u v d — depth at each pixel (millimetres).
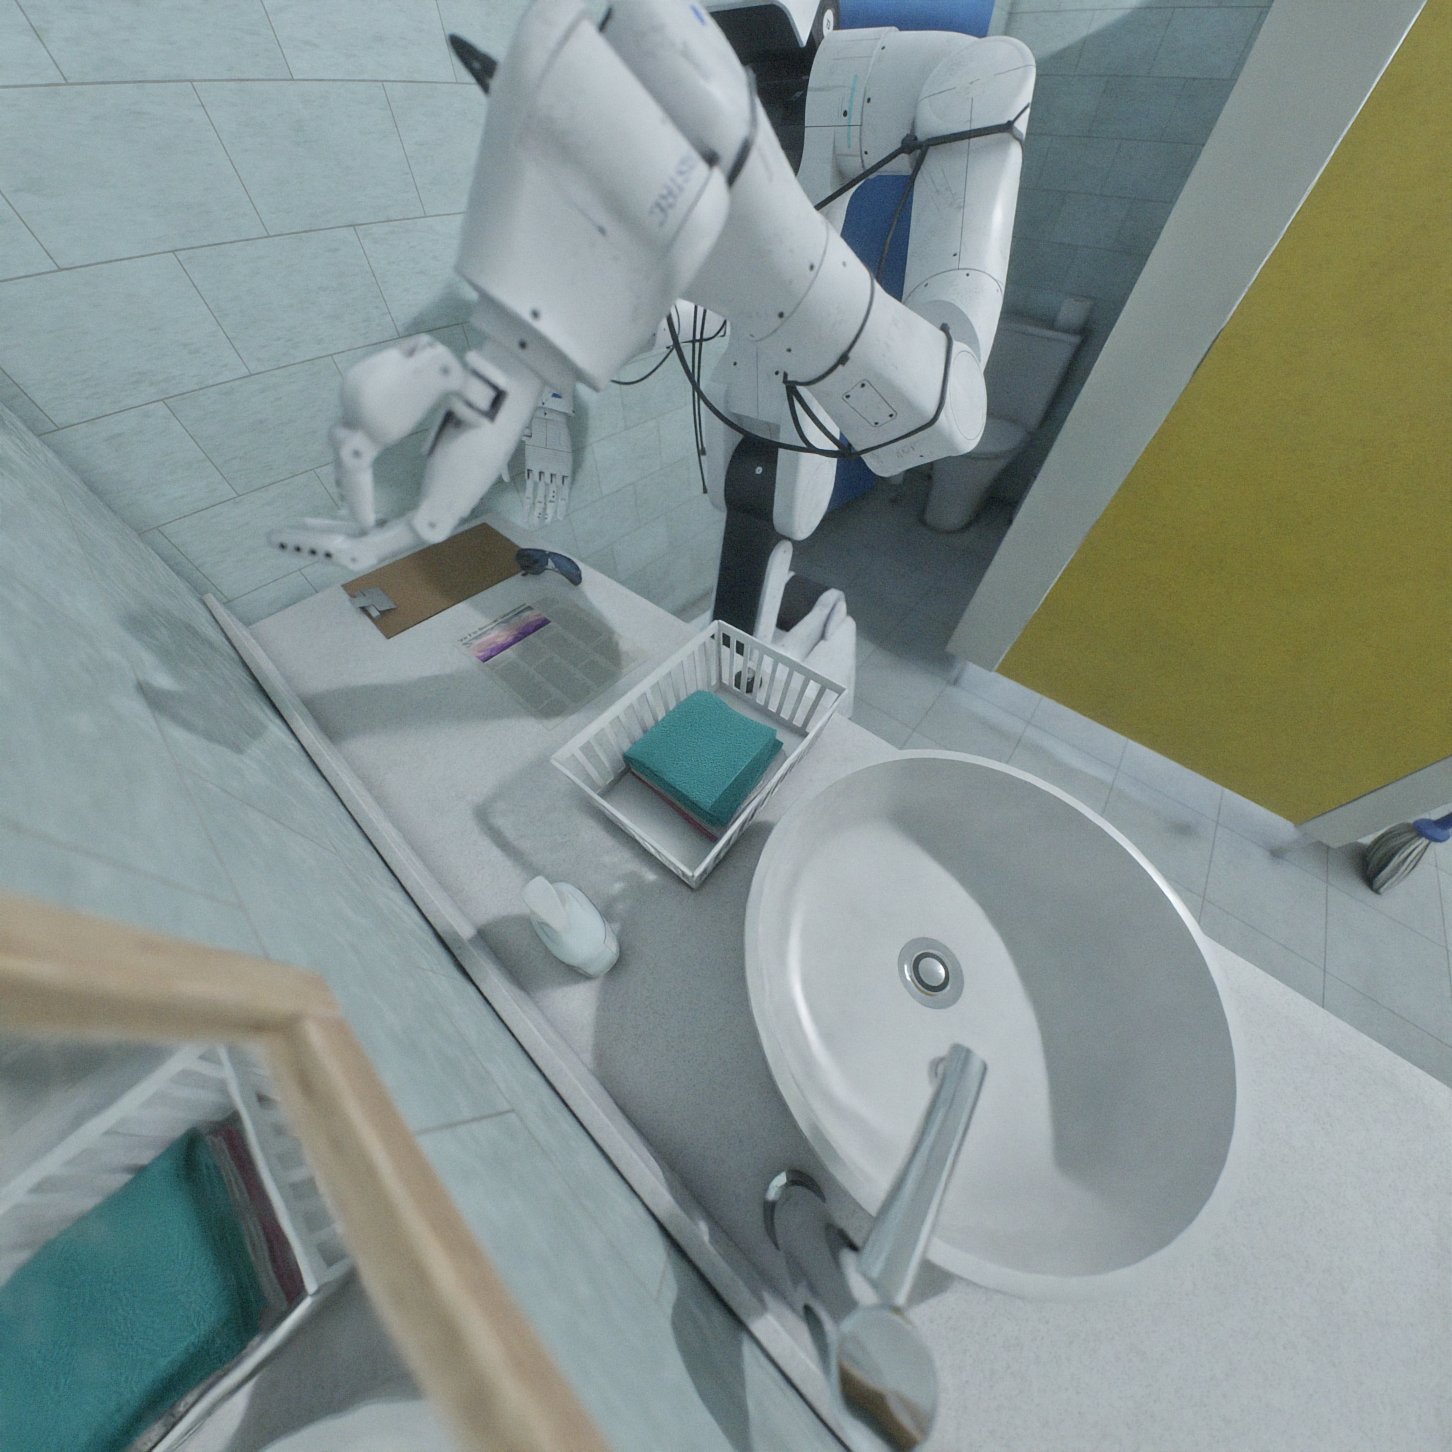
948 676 1720
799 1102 309
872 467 450
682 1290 262
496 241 189
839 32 405
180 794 233
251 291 644
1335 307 698
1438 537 765
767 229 252
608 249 198
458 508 233
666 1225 313
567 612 836
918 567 2144
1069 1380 311
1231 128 659
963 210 383
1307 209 659
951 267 392
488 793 612
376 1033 218
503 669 749
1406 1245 343
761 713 690
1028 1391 309
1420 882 1231
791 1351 277
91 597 327
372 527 275
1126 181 1584
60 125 461
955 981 456
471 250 192
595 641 789
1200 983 360
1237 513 934
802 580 1310
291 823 338
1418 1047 992
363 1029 212
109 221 521
